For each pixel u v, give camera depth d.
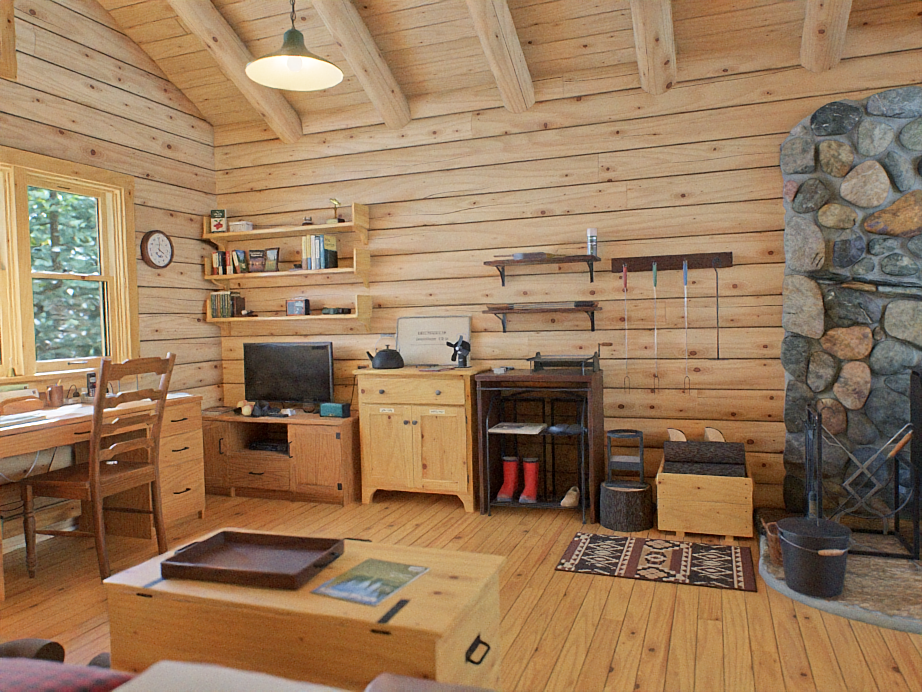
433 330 4.549
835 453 3.677
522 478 4.292
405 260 4.632
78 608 2.876
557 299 4.286
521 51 3.981
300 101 4.775
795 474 3.767
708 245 3.944
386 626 1.604
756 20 3.689
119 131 4.326
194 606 1.807
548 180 4.266
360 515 4.123
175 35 4.362
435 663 1.563
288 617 1.704
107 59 4.256
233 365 5.181
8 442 2.985
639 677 2.215
